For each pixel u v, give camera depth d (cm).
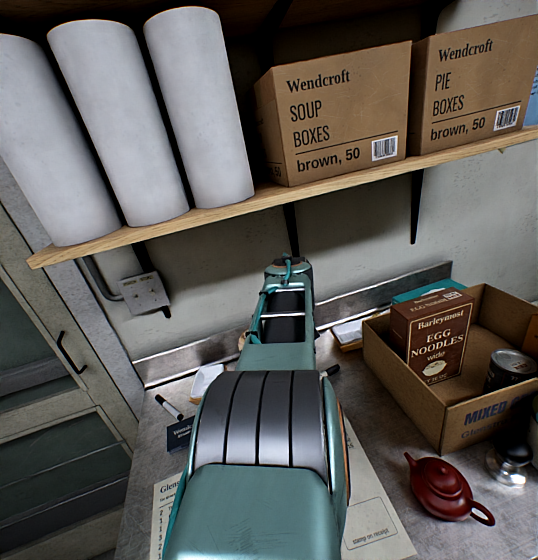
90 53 38.0
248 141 73.0
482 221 104.7
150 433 75.2
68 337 82.4
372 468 57.4
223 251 83.8
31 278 73.2
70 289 75.7
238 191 50.9
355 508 52.1
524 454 47.7
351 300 98.9
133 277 76.7
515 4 76.0
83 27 36.8
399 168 54.6
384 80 50.9
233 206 49.6
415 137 58.3
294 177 54.1
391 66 50.2
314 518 11.9
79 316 79.4
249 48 64.9
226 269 86.5
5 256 69.6
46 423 92.2
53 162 42.1
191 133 45.6
